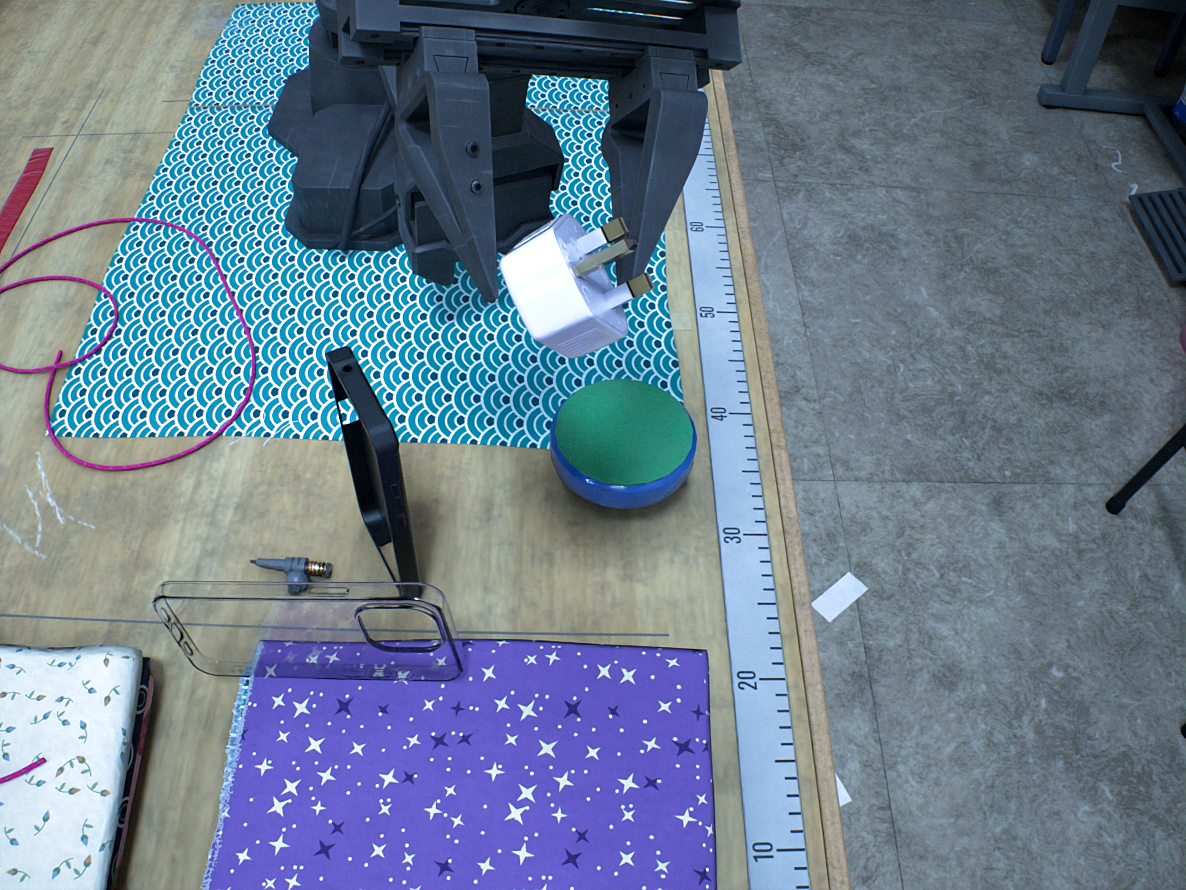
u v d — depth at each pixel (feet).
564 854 1.599
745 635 2.005
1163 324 6.505
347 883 1.564
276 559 2.046
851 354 6.197
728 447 2.299
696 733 1.728
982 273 6.726
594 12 1.298
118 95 3.128
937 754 4.613
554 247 1.166
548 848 1.603
